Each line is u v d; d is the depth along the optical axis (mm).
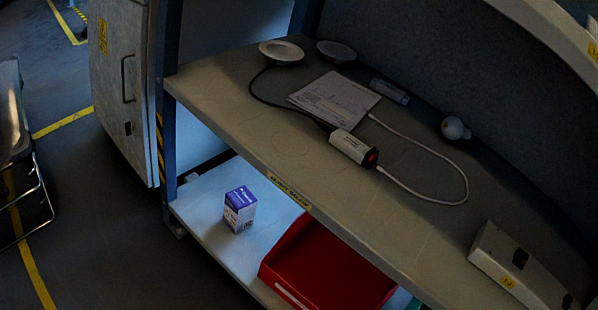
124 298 824
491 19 665
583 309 409
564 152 640
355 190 571
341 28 977
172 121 797
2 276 643
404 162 660
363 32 935
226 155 1309
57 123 1254
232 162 1165
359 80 879
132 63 776
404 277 462
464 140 791
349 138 636
